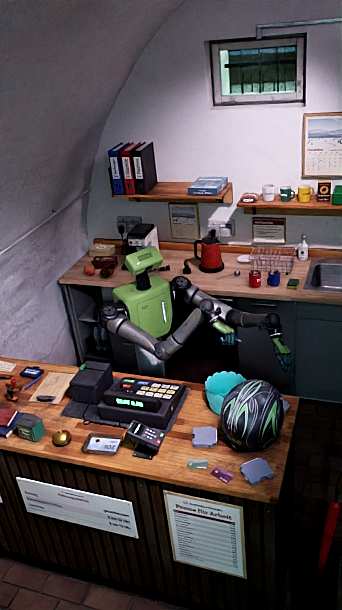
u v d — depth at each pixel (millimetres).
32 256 3740
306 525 3041
